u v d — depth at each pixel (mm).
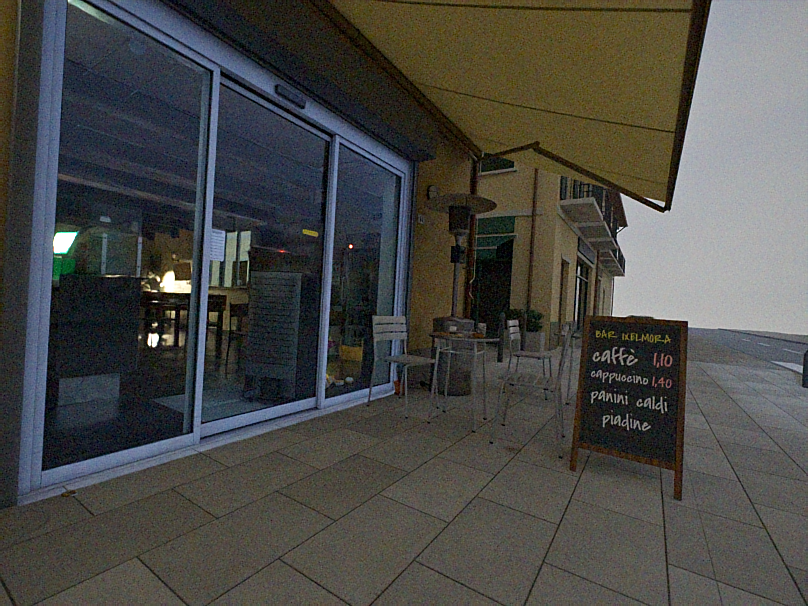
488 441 2687
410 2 2277
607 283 23172
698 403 4288
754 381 6131
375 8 2552
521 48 2262
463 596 1240
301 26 2465
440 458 2341
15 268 1564
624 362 2281
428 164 4453
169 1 2046
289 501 1754
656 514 1826
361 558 1394
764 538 1674
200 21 2187
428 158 4040
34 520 1507
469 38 2397
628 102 2379
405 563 1381
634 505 1900
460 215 4085
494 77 2790
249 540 1461
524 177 9413
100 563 1295
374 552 1432
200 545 1415
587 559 1461
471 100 3464
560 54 2161
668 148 2788
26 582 1195
